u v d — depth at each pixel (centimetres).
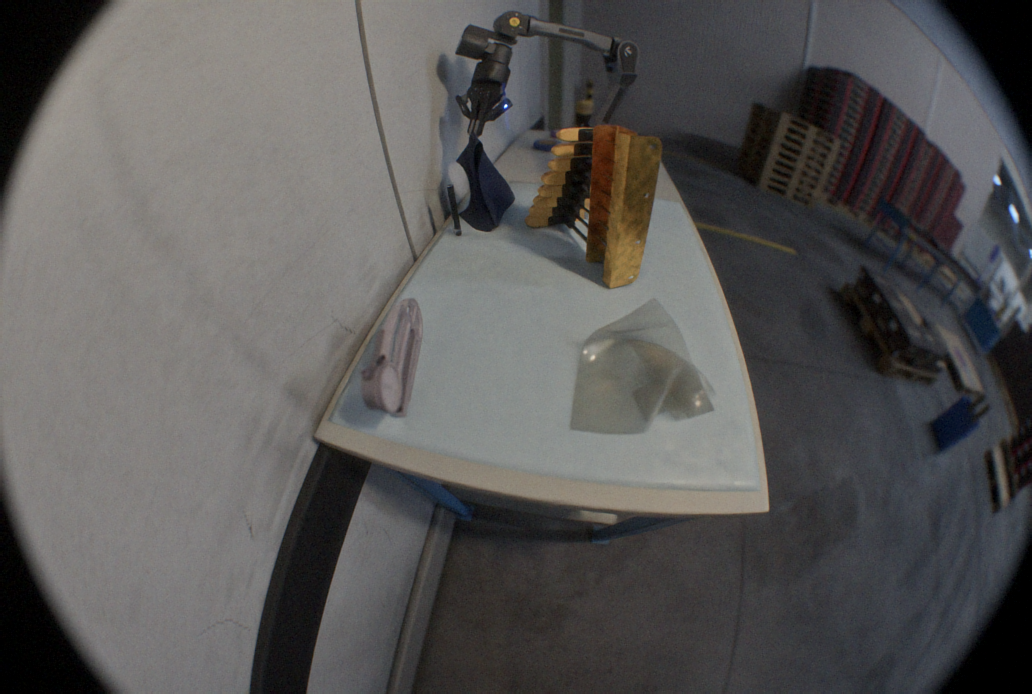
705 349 44.2
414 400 40.0
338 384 44.3
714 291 52.9
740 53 282.1
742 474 31.4
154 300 13.8
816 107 262.7
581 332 46.8
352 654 39.7
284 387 32.7
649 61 356.4
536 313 49.5
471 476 33.6
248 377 26.7
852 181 299.2
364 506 52.6
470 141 53.0
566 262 57.9
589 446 35.6
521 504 91.0
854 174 287.3
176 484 15.5
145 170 9.1
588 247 55.2
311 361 37.7
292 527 30.9
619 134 34.1
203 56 8.4
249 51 13.0
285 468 32.6
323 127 29.0
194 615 11.3
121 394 10.5
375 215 46.6
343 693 31.4
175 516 14.3
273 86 18.7
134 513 9.4
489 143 93.9
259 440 28.3
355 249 43.6
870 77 161.4
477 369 43.0
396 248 55.5
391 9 28.1
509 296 52.2
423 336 47.1
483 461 34.8
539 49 134.6
